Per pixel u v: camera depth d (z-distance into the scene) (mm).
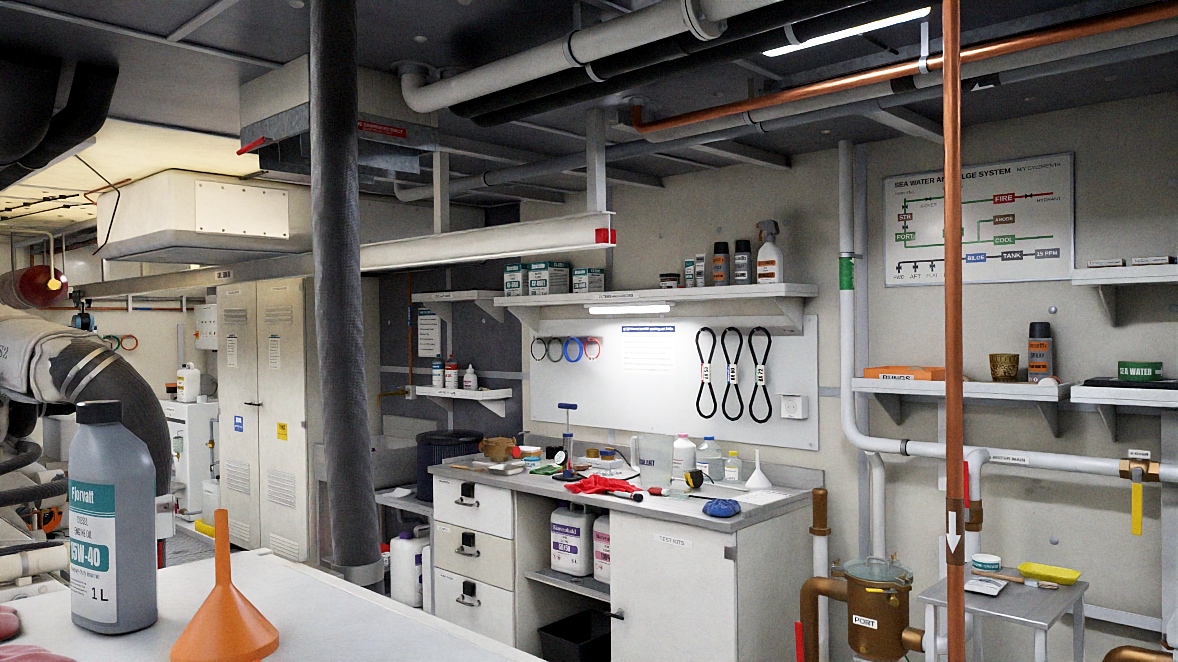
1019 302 2510
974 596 2030
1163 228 2256
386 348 4932
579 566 3245
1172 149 2239
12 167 2441
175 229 3120
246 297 5110
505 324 4172
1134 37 1497
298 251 3501
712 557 2593
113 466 856
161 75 1990
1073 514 2418
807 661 2489
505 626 3296
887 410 2692
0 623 861
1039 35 1540
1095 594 2383
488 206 4209
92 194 3722
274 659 794
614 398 3650
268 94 1970
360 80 1934
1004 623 2555
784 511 2754
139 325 6392
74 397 2933
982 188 2570
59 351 2941
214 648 774
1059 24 1692
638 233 3554
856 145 2859
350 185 1223
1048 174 2441
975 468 2368
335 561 1232
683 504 2785
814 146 2887
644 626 2792
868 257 2839
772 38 1469
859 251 2858
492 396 4051
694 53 1580
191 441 5985
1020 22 1678
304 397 4622
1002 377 2409
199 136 2625
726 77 2061
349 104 1222
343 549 1219
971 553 2368
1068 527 2428
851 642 2345
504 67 1677
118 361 3015
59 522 5806
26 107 1817
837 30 1406
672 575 2705
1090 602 2392
